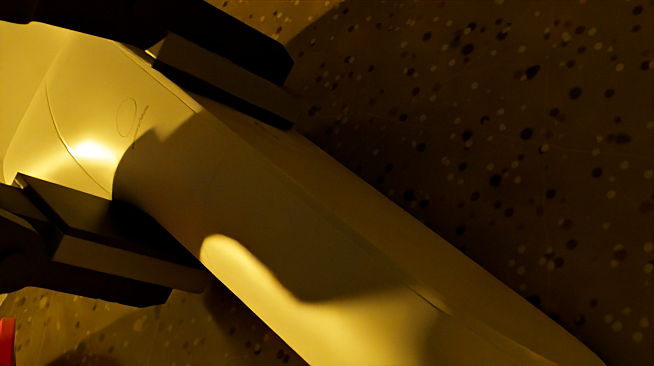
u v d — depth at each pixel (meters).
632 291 0.132
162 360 0.189
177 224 0.155
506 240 0.149
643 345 0.127
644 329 0.128
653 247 0.133
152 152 0.157
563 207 0.145
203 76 0.160
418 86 0.177
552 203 0.147
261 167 0.135
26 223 0.152
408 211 0.165
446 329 0.107
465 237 0.154
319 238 0.122
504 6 0.171
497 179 0.155
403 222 0.148
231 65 0.162
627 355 0.128
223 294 0.186
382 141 0.176
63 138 0.184
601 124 0.147
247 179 0.136
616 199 0.140
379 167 0.174
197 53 0.157
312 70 0.199
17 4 0.127
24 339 0.224
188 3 0.156
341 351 0.118
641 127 0.142
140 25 0.145
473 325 0.106
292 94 0.174
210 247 0.145
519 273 0.145
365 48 0.191
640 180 0.139
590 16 0.158
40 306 0.226
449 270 0.128
